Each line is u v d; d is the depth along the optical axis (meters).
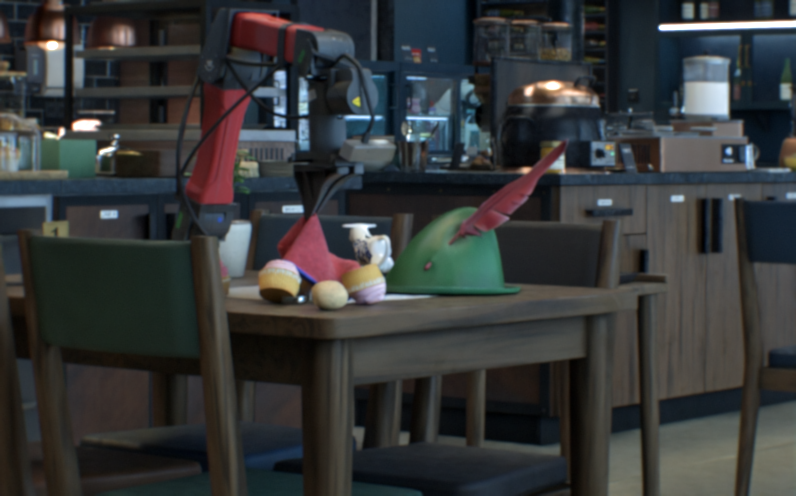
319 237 3.405
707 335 8.039
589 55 15.036
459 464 3.688
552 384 7.325
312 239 3.396
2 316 3.363
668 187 7.803
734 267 8.174
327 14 15.160
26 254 3.276
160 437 4.009
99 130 6.516
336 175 3.359
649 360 4.691
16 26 12.236
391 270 3.578
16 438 3.391
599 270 3.832
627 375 7.633
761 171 8.473
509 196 3.559
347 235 4.212
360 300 3.292
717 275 8.081
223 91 3.571
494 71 8.089
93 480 3.550
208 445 3.098
